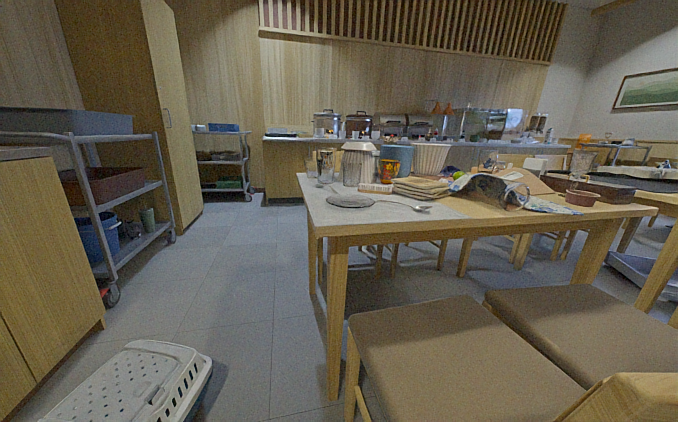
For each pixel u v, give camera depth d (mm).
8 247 725
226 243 1992
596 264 907
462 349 565
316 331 1141
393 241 686
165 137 1851
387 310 683
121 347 1026
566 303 737
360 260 1793
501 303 735
